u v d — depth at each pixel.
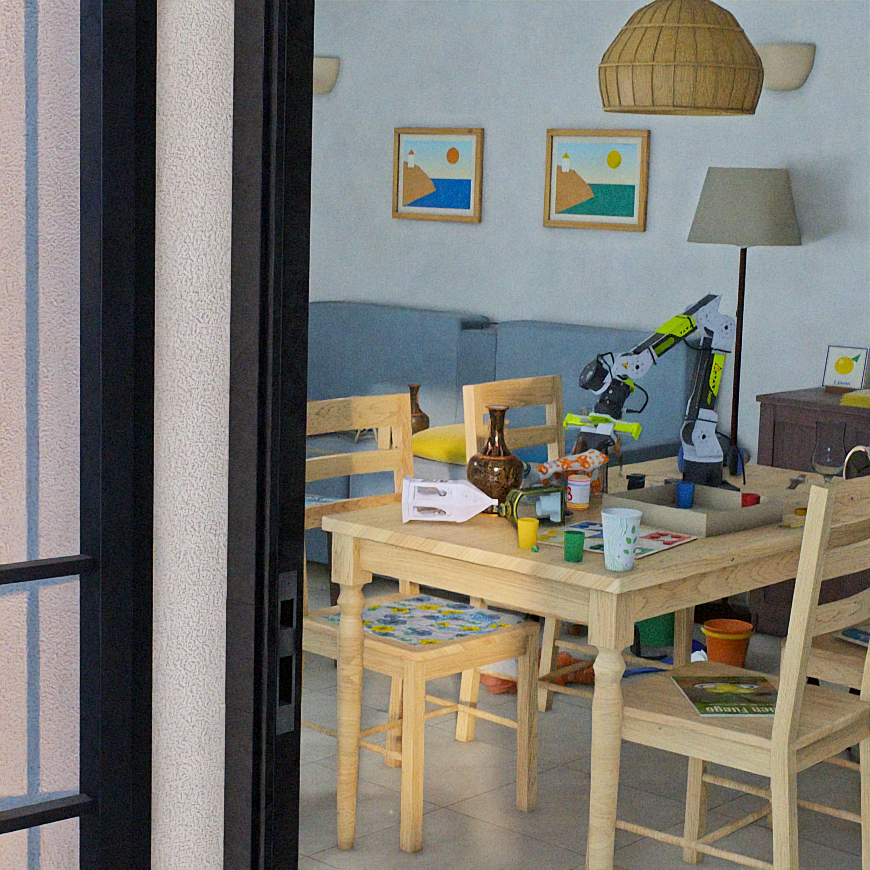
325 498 5.469
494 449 3.974
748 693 3.708
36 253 1.785
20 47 1.773
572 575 3.480
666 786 4.511
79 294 1.745
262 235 1.832
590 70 6.793
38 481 1.817
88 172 1.648
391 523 3.875
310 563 6.922
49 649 1.829
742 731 3.468
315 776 4.510
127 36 1.630
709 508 4.142
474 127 7.197
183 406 1.843
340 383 7.510
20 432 1.830
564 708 5.143
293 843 1.971
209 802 1.935
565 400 6.723
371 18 7.519
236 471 1.886
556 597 3.563
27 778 1.876
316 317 7.577
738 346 6.113
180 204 1.809
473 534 3.783
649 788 4.493
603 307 6.849
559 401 4.995
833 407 5.751
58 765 1.837
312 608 6.219
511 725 4.314
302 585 1.934
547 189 6.947
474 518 3.957
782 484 4.514
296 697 1.947
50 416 1.794
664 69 3.874
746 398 6.460
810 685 3.798
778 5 6.235
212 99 1.824
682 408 6.389
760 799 4.437
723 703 3.632
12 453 1.843
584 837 4.148
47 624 1.828
